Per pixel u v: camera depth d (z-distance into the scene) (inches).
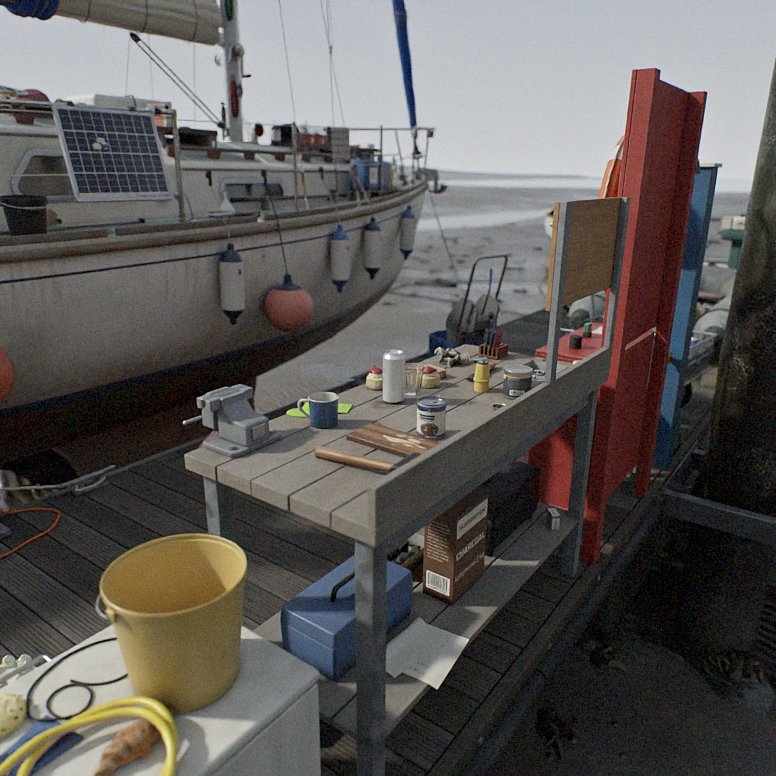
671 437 137.04
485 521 81.45
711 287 241.16
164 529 113.88
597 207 78.16
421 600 79.25
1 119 140.53
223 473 60.47
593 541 104.03
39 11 165.13
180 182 149.45
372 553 52.58
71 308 133.49
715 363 192.27
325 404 69.05
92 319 138.24
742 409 125.48
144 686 48.04
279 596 96.34
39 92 177.16
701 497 137.22
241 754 47.27
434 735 72.70
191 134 185.42
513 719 78.60
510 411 66.89
